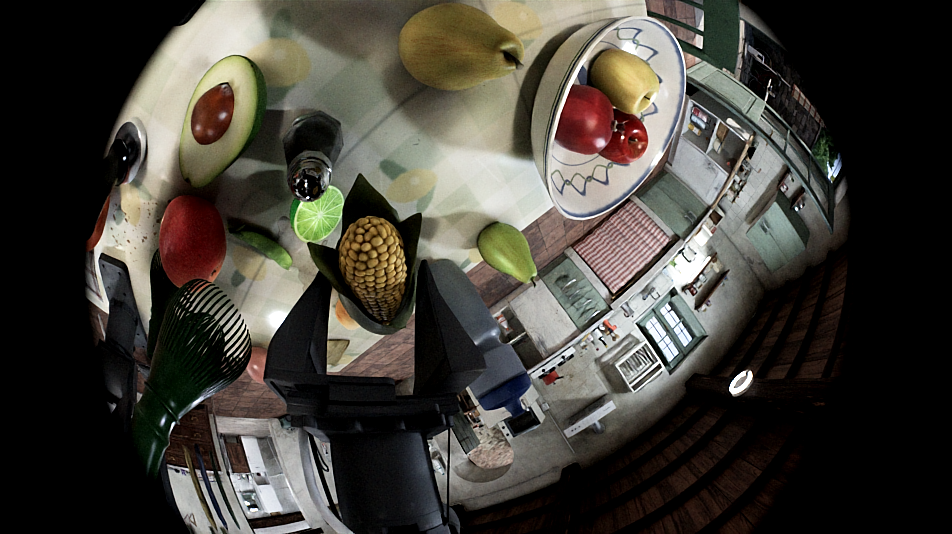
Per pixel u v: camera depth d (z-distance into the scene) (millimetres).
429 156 218
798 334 536
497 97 196
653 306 2432
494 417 2290
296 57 88
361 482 73
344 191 200
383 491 72
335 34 90
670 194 2194
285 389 79
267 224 173
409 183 232
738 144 1151
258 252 186
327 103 131
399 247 121
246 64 53
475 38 80
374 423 90
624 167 302
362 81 132
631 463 1527
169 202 77
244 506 1385
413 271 140
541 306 2521
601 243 2449
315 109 129
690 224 1999
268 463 2747
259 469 2302
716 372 1684
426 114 182
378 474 78
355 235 108
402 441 96
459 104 187
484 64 89
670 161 2203
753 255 1673
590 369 2561
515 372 262
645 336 2507
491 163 262
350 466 78
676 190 2165
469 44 84
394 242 118
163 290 85
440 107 182
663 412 1962
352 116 151
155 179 56
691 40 725
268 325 263
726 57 107
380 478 77
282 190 161
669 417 1822
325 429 78
